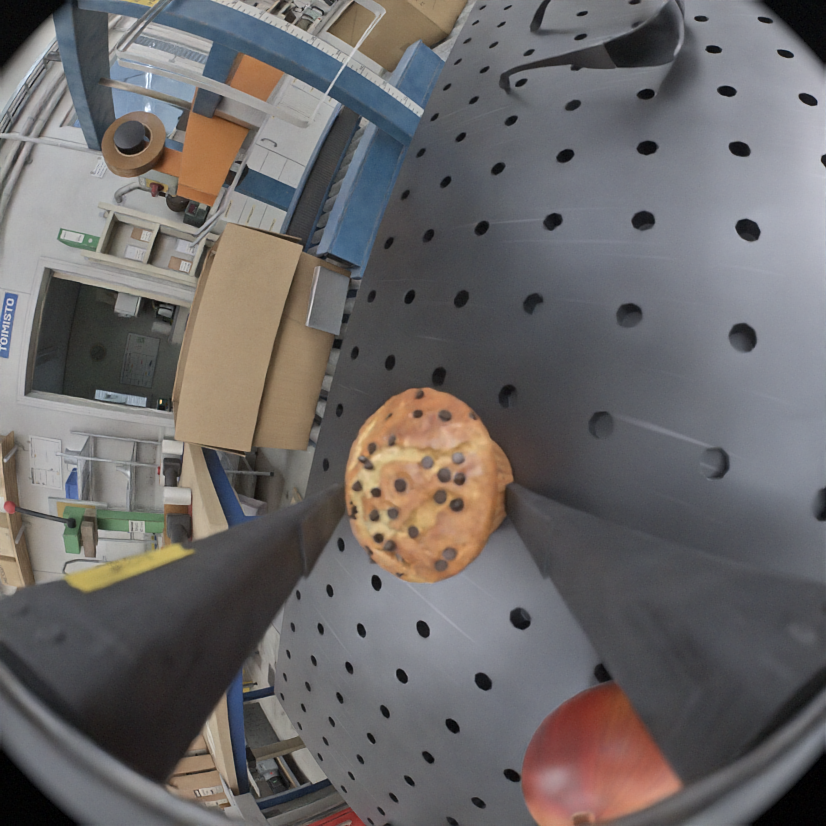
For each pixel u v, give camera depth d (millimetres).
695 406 103
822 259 59
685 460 103
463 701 152
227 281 504
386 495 121
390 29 605
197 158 471
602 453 130
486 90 208
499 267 183
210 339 512
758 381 84
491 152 197
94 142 438
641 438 118
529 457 155
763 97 59
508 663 140
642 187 121
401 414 138
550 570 86
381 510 122
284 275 550
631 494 118
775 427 77
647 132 115
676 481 105
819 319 63
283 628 329
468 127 218
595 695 77
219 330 517
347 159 867
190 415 519
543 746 70
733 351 92
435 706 165
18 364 1291
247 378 559
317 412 698
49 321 2415
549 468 147
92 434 1778
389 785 174
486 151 201
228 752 471
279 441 659
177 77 217
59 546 1647
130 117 349
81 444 1750
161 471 715
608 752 53
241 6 214
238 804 419
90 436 1795
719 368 96
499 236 185
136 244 1721
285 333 611
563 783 53
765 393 82
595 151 139
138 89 335
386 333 252
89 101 287
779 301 77
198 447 637
